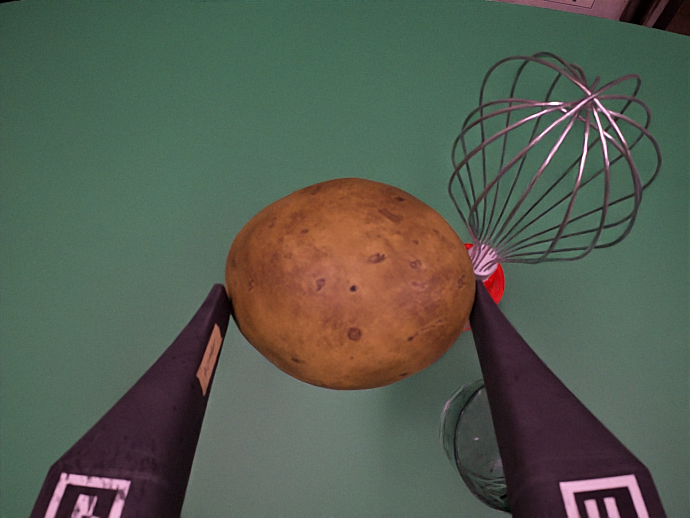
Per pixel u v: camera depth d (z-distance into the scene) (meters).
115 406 0.110
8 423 0.372
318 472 0.336
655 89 0.395
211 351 0.133
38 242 0.420
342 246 0.121
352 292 0.118
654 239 0.356
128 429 0.104
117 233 0.412
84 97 0.465
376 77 0.428
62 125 0.457
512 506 0.099
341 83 0.430
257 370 0.363
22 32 0.514
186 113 0.441
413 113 0.413
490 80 0.415
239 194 0.408
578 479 0.088
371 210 0.127
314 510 0.328
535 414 0.103
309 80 0.435
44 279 0.407
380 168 0.401
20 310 0.401
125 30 0.487
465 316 0.128
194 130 0.434
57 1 0.522
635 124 0.111
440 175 0.393
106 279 0.400
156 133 0.438
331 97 0.427
